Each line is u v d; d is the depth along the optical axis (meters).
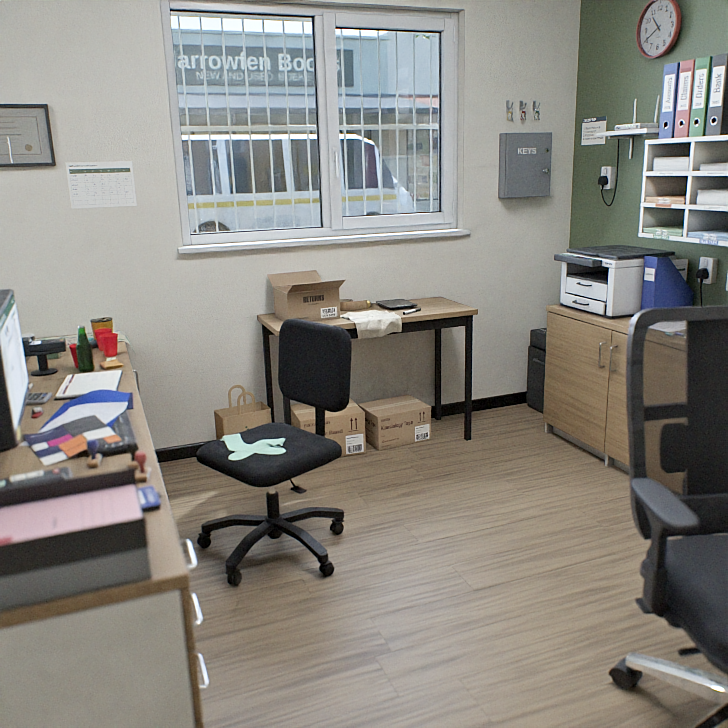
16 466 1.940
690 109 3.088
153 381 3.728
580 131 4.230
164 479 3.621
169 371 3.745
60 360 3.038
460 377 4.402
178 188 3.607
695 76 3.036
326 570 2.704
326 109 3.780
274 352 3.929
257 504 3.322
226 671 2.220
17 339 2.167
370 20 3.731
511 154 4.064
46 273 3.421
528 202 4.282
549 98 4.167
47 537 1.295
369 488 3.454
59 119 3.286
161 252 3.589
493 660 2.235
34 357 3.101
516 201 4.251
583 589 2.592
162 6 3.386
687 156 3.283
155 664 1.421
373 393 4.211
